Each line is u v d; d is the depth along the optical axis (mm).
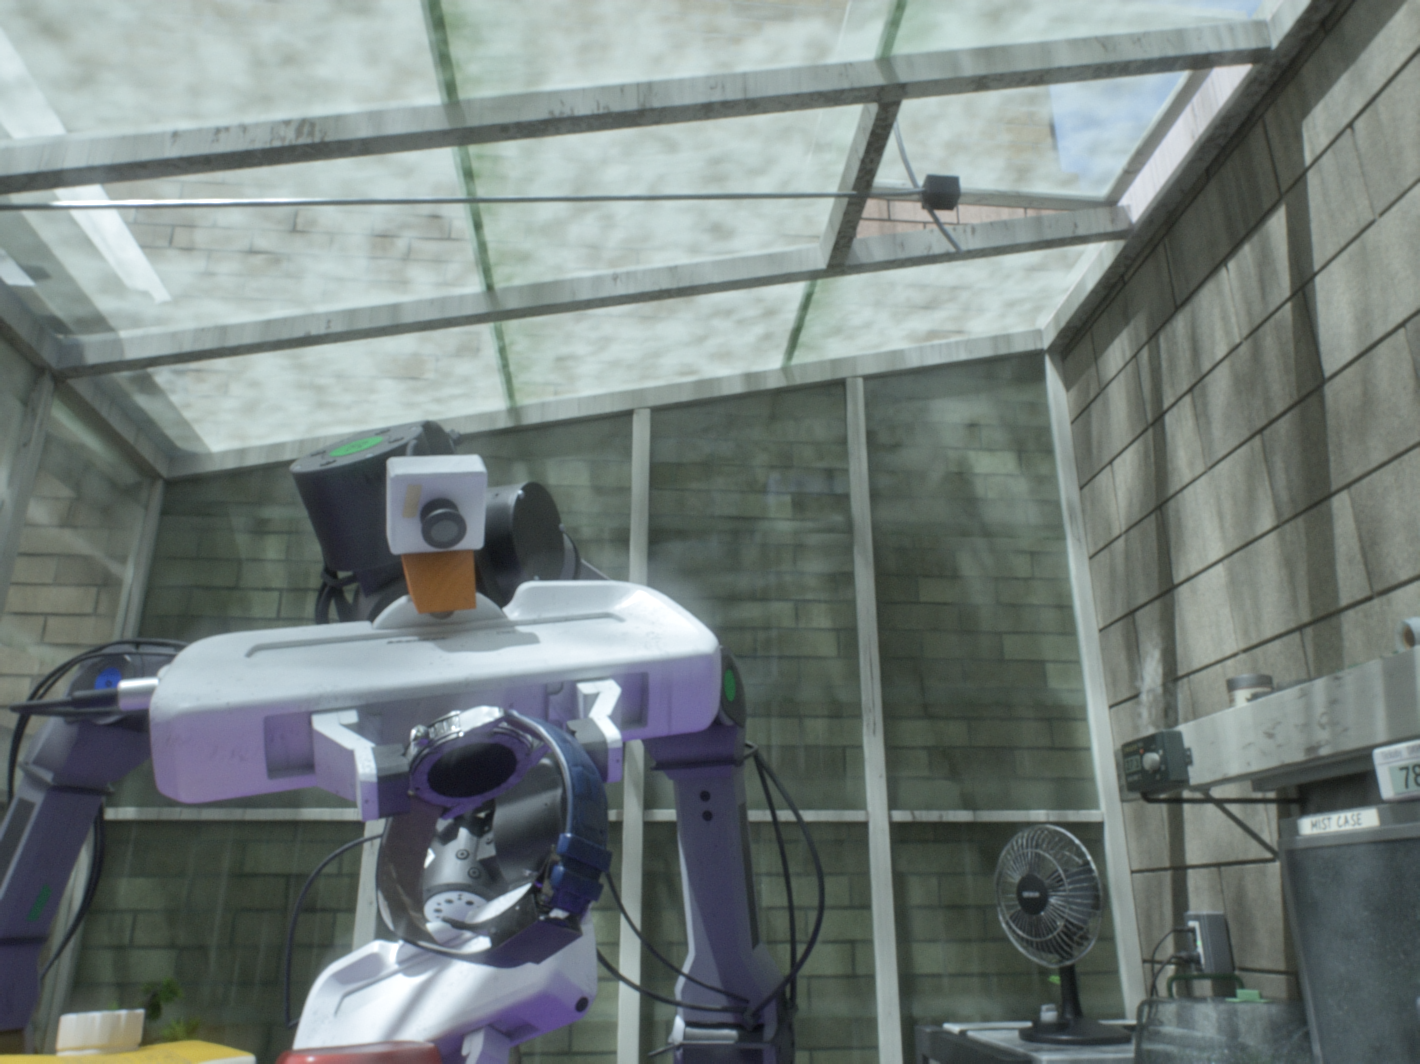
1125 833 2549
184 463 2633
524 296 2254
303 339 2181
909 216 3149
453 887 630
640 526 2693
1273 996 1960
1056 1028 1944
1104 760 2600
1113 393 2672
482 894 636
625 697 400
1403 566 1660
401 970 611
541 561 539
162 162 1647
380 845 333
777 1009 785
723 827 795
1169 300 2407
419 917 332
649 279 2299
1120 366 2639
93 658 770
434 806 351
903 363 2935
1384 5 1732
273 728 349
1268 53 1966
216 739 335
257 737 340
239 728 338
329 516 437
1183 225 2351
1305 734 1402
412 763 332
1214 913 2117
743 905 793
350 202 1795
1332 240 1850
